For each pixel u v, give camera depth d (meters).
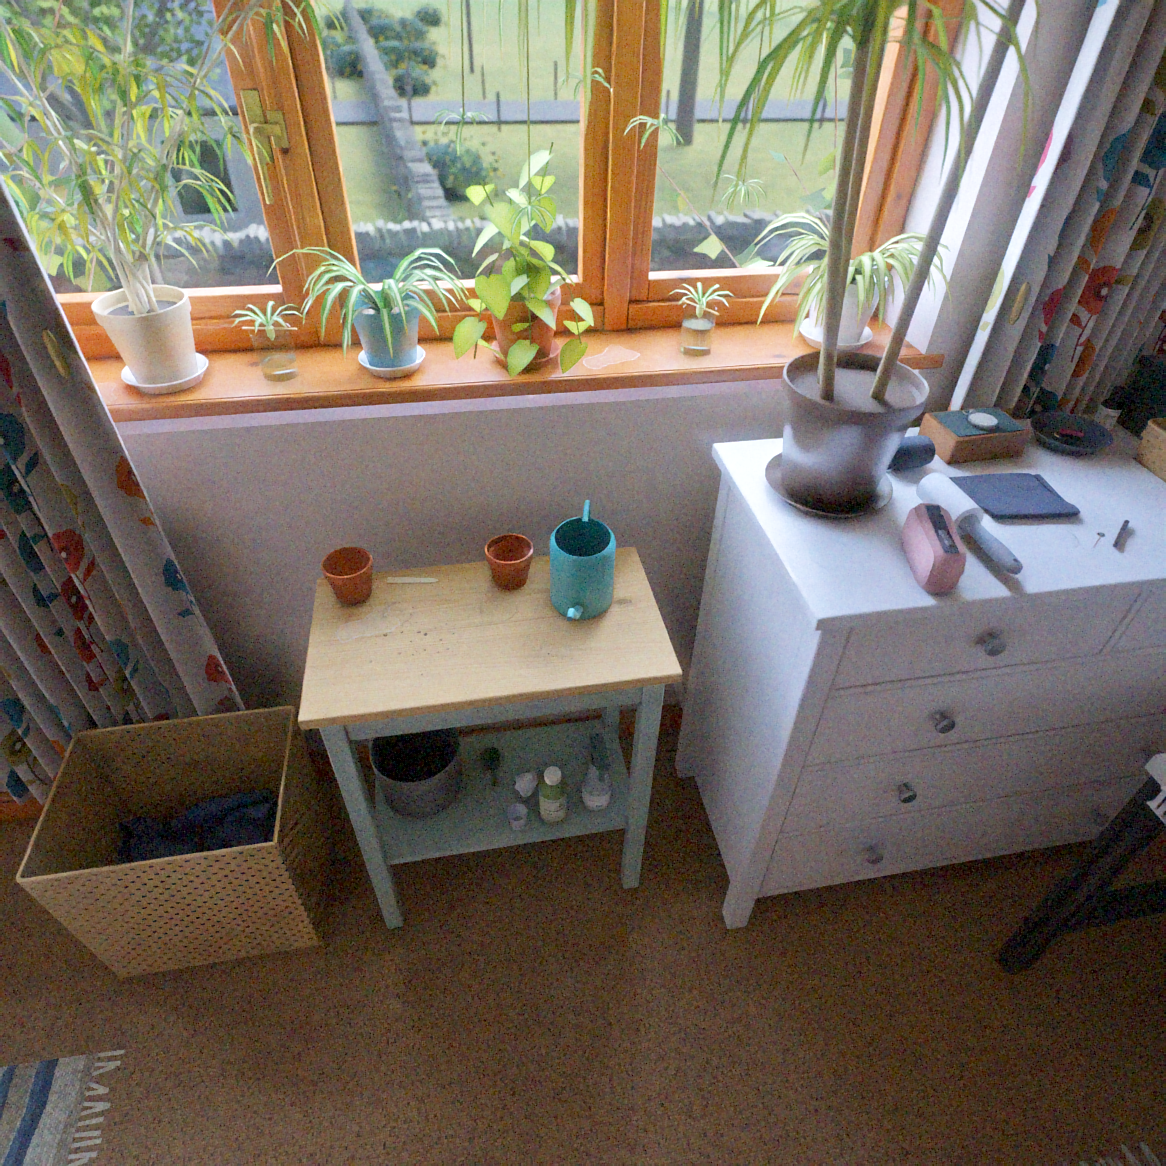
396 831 1.517
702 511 1.592
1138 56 1.089
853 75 0.834
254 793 1.608
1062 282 1.273
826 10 0.704
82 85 0.975
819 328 1.429
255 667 1.650
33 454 1.168
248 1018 1.488
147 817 1.595
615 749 1.681
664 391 1.417
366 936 1.614
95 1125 1.351
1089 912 1.457
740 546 1.325
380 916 1.647
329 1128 1.354
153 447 1.282
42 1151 1.317
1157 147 1.169
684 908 1.674
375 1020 1.490
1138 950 1.624
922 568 1.027
